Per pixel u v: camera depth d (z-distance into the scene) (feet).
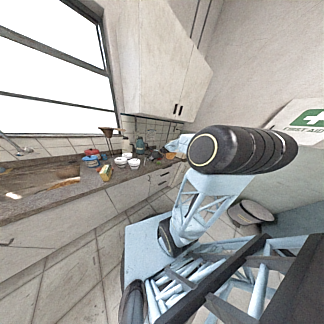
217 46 2.731
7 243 1.238
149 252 1.110
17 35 1.228
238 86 2.682
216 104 3.249
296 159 2.337
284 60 2.009
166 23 1.270
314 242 0.412
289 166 2.463
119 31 1.475
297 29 1.799
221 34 2.588
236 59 2.534
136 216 3.192
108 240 2.482
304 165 2.276
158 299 0.545
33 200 1.189
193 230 0.717
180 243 0.793
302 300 0.251
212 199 4.356
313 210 2.226
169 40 1.410
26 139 1.689
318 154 2.082
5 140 1.551
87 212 1.909
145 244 1.179
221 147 0.328
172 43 1.458
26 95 1.527
